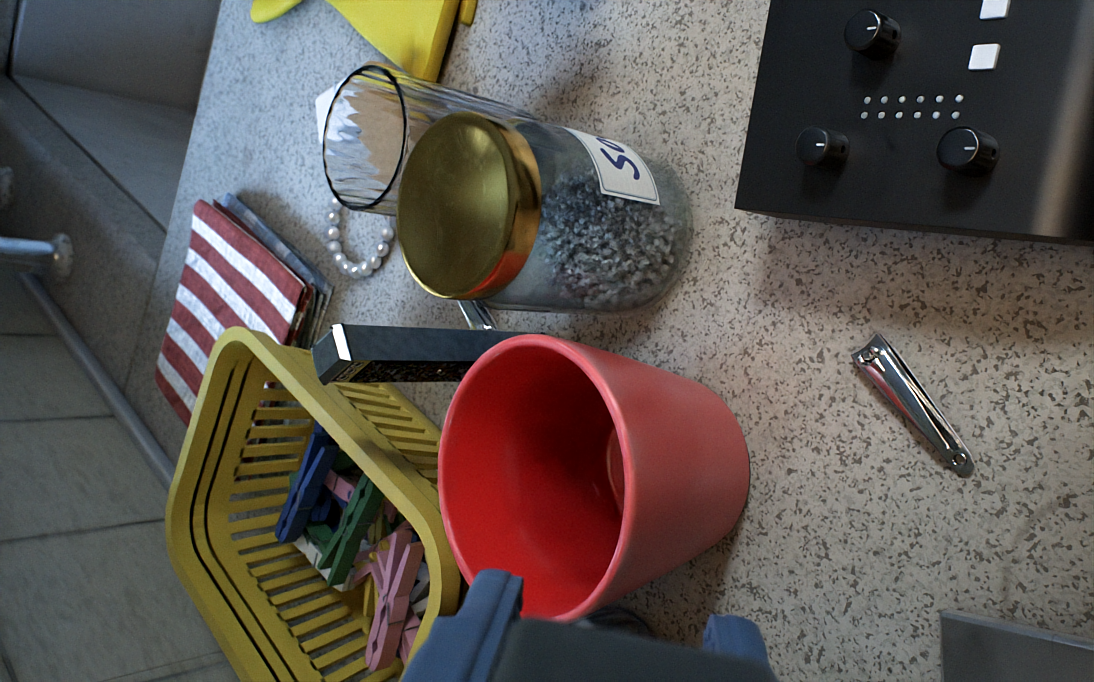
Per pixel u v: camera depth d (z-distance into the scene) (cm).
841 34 33.3
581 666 10.1
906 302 35.7
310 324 63.4
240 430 58.3
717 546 41.0
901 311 35.8
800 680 38.2
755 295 40.2
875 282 36.6
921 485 35.1
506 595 20.8
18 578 62.0
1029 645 31.7
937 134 30.9
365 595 55.1
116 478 74.5
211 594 55.4
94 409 82.2
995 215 29.5
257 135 70.1
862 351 36.1
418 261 38.6
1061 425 32.1
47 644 58.0
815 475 38.0
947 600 34.4
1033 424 32.7
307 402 48.4
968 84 30.3
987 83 29.9
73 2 118.2
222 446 58.1
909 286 35.7
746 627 21.2
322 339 40.0
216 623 53.7
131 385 83.3
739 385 40.5
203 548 58.4
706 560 41.4
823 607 37.6
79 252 92.2
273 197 68.3
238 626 53.7
